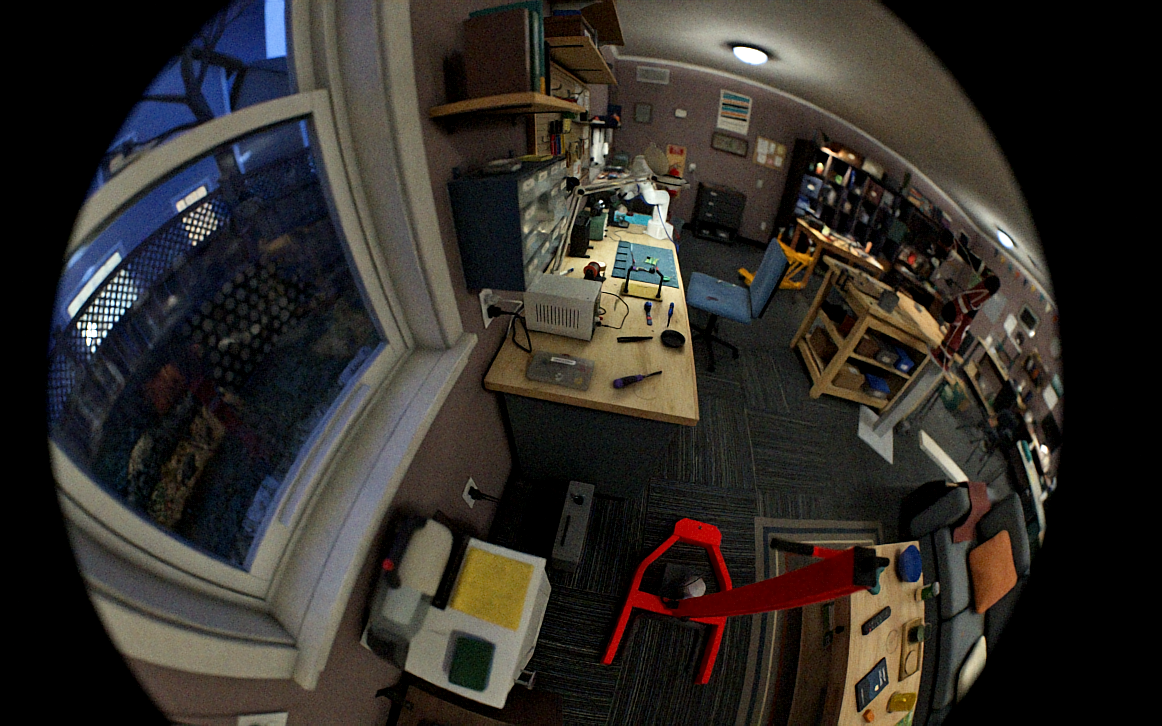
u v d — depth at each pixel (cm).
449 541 48.1
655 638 94.2
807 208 268.0
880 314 106.3
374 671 42.2
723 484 138.9
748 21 64.4
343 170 32.8
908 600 44.4
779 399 174.4
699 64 191.9
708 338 196.9
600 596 108.3
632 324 102.6
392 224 42.9
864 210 221.8
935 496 79.5
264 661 16.7
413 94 29.2
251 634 17.3
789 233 301.4
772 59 107.5
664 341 94.1
